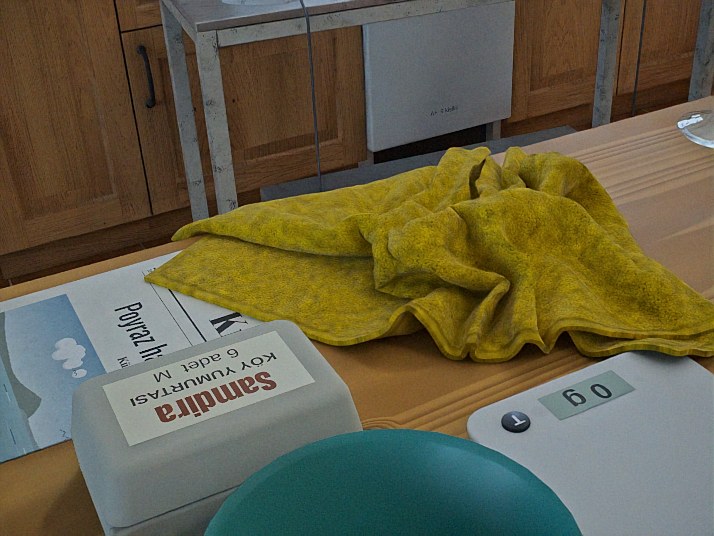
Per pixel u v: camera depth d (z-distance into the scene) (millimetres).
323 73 2366
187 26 1642
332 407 537
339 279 763
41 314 748
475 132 2748
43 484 583
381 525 494
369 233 767
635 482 536
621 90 2856
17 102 2052
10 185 2125
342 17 1640
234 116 2305
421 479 489
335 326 708
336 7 1626
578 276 718
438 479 486
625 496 527
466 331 678
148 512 503
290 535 475
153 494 502
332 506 487
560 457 556
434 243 703
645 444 562
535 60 2661
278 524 471
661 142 974
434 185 861
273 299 744
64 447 612
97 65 2095
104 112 2150
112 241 2373
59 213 2208
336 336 695
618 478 539
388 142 2518
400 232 733
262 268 786
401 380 655
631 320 689
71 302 761
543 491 450
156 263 809
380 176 2110
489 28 2504
